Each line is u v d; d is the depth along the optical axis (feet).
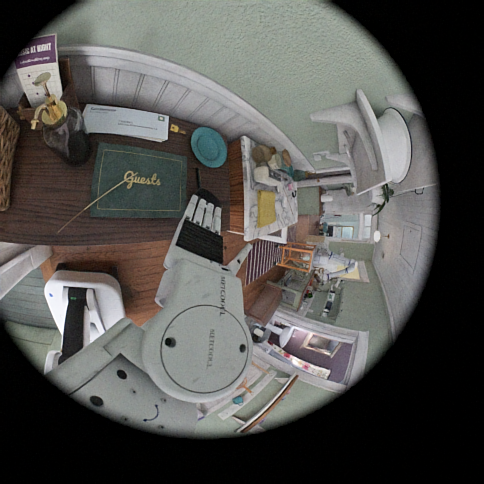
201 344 0.175
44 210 0.542
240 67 0.651
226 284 0.336
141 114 0.986
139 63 0.538
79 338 0.661
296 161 2.623
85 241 0.740
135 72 0.631
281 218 2.135
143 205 0.972
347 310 3.241
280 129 1.463
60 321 0.953
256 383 1.633
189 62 0.621
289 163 1.677
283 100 0.928
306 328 3.777
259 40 0.393
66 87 0.355
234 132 1.680
